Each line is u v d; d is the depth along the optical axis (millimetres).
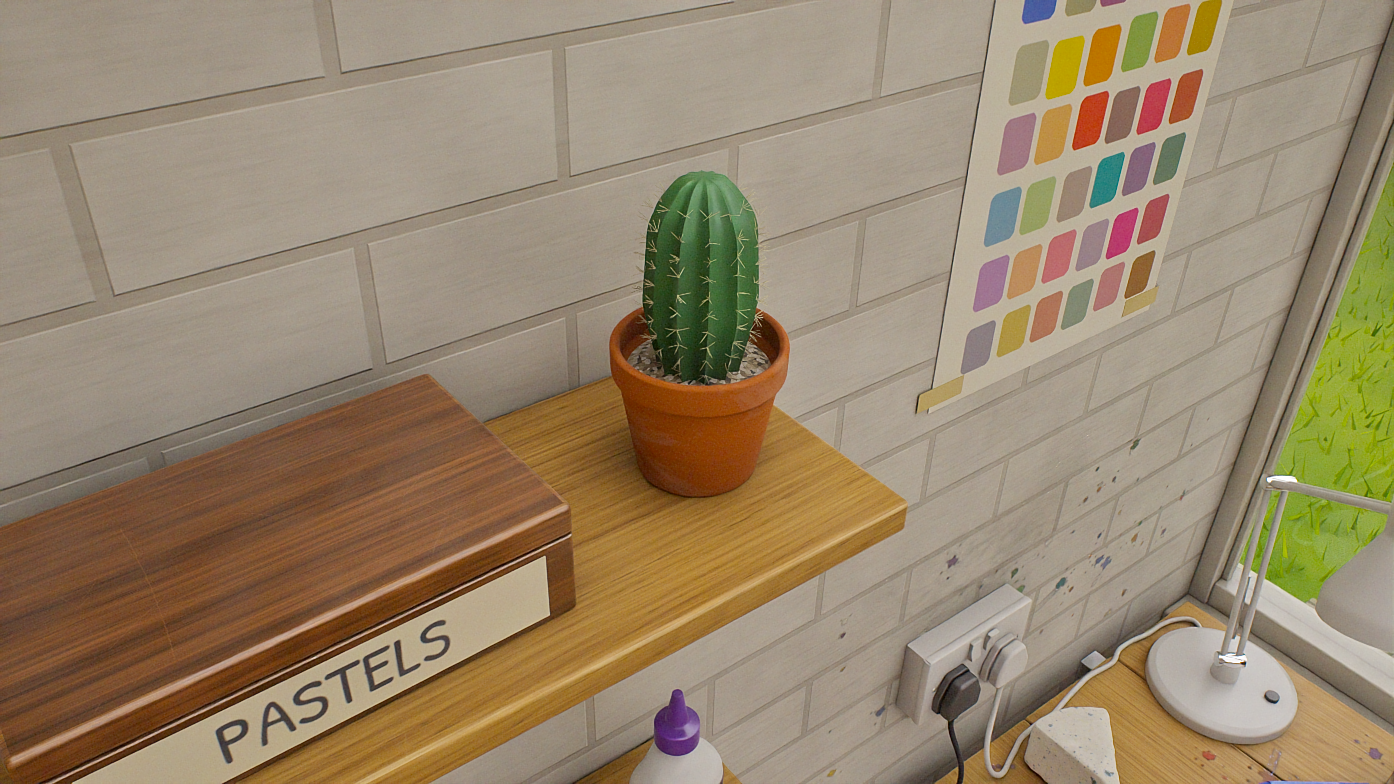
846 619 978
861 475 588
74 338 467
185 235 476
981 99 756
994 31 732
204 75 450
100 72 426
